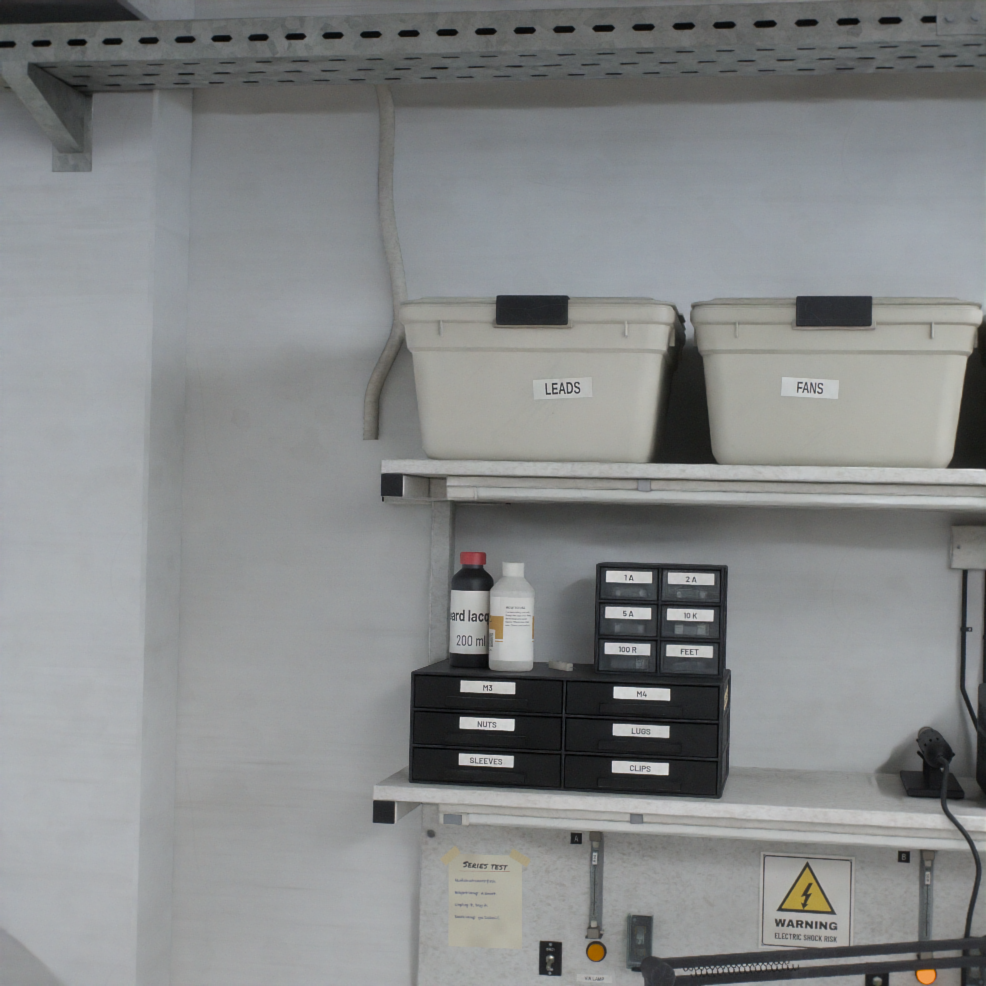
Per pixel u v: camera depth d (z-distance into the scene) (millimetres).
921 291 2424
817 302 2099
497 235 2532
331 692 2565
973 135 2415
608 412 2168
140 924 2475
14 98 2507
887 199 2434
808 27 2136
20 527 2496
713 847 2399
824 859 2371
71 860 2474
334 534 2568
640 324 2146
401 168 2558
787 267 2457
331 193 2577
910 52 2166
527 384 2181
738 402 2143
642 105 2497
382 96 2446
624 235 2499
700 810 2110
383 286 2561
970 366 2411
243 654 2590
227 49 2268
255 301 2595
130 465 2468
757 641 2457
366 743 2555
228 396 2600
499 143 2533
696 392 2477
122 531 2468
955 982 2340
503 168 2531
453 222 2543
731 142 2474
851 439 2121
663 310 2140
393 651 2550
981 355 2334
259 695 2585
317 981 2563
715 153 2478
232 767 2591
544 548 2513
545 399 2179
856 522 2435
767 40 2145
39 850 2483
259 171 2597
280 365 2587
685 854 2406
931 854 2316
